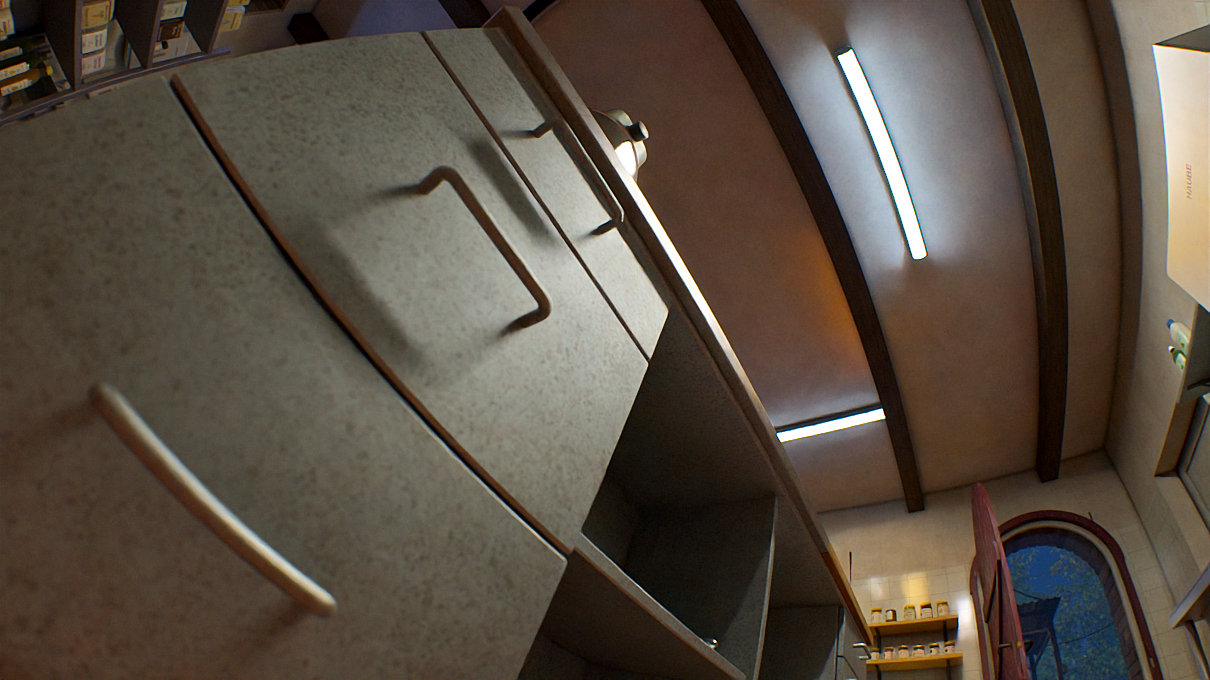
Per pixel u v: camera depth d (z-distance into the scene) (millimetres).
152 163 164
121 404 115
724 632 643
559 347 403
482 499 286
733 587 708
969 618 2118
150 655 108
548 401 369
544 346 387
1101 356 1906
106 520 115
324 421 218
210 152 195
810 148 1893
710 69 1968
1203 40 346
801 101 1909
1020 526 2324
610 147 584
